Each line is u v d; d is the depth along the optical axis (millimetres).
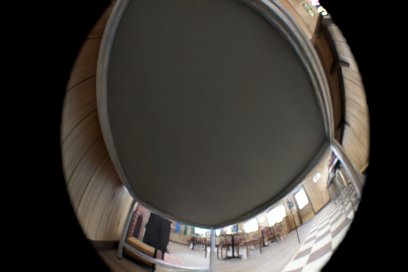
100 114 131
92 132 134
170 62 133
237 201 402
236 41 115
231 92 165
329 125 133
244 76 148
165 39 107
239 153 238
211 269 406
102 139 220
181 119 194
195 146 230
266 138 213
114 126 201
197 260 1098
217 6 75
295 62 112
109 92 136
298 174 316
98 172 183
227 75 149
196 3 69
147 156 261
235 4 69
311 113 165
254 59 129
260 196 387
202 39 115
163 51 120
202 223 752
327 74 216
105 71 89
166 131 210
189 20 91
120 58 98
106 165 268
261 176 294
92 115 119
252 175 289
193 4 69
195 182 313
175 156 251
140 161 280
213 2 69
